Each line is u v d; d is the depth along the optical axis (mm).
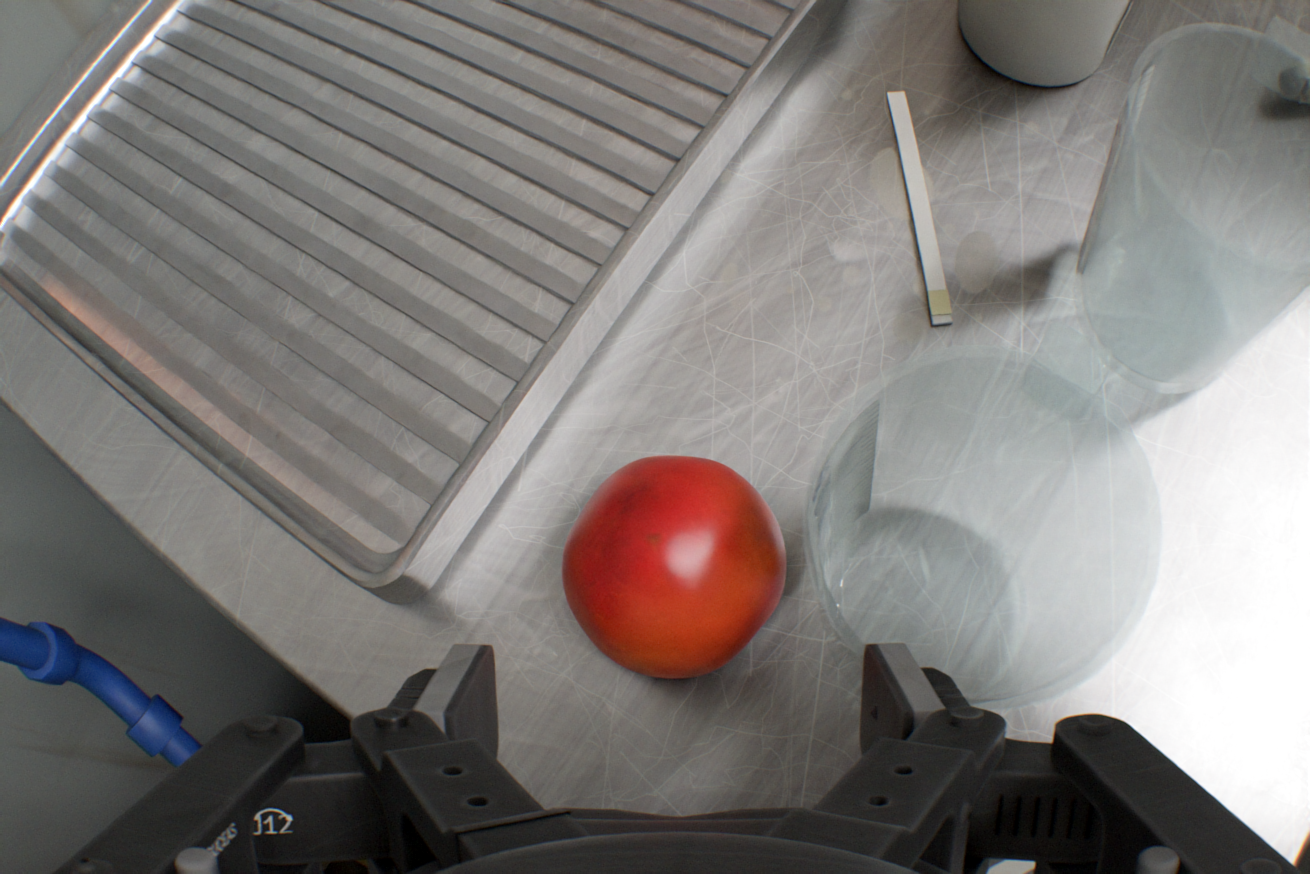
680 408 321
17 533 530
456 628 307
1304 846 256
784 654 295
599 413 323
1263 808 262
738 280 333
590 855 65
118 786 737
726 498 265
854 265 330
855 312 325
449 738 158
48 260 347
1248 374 304
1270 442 297
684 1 350
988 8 321
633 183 328
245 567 320
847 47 358
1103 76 345
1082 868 138
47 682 477
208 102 361
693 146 315
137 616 672
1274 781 264
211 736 838
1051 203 330
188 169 351
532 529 314
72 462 340
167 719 530
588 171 332
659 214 313
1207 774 268
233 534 324
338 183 342
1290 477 292
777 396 319
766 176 344
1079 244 325
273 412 318
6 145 396
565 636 303
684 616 256
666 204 313
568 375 315
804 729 287
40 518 543
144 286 337
